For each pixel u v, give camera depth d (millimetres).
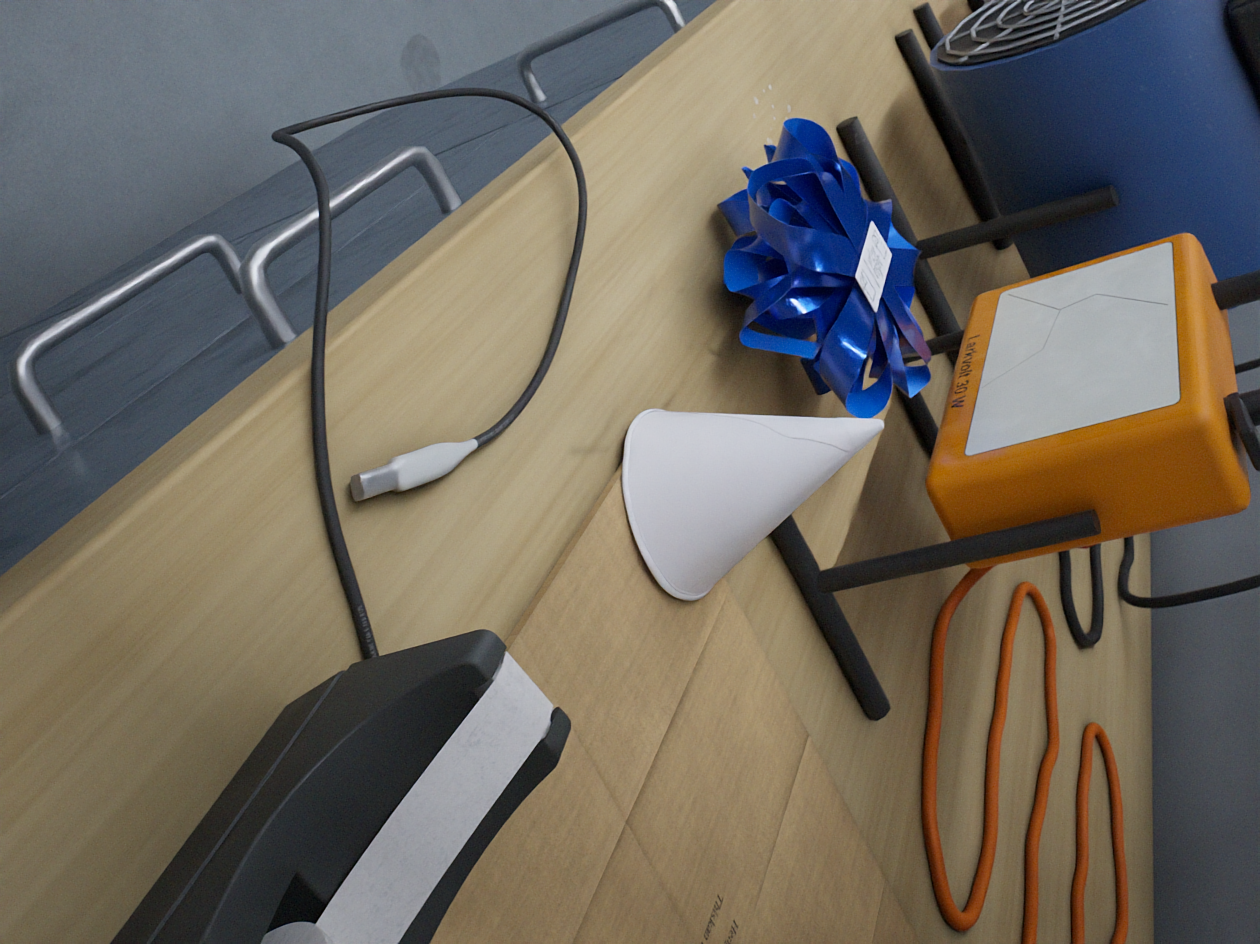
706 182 600
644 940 373
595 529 424
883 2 976
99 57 1353
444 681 279
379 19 1790
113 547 281
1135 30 721
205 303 692
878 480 644
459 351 404
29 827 246
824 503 584
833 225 555
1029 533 494
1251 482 1090
